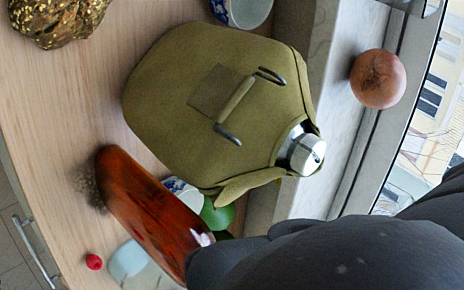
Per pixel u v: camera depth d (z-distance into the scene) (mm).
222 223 545
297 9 463
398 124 503
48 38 255
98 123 368
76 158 367
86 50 312
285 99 275
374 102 377
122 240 496
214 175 280
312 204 562
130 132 409
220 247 73
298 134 274
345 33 354
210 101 286
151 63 341
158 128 307
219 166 276
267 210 702
